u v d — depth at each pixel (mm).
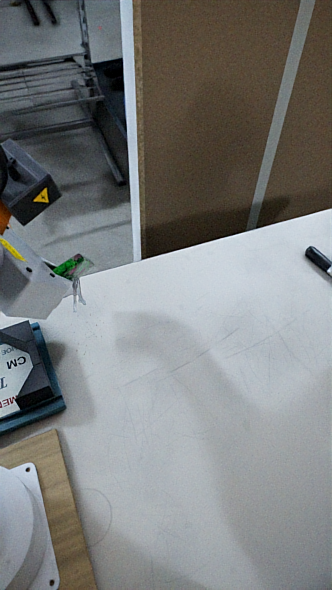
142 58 904
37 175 384
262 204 1295
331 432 556
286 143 1135
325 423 562
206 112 1026
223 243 744
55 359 607
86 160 2228
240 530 489
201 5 844
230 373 600
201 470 525
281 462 532
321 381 597
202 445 542
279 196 1281
